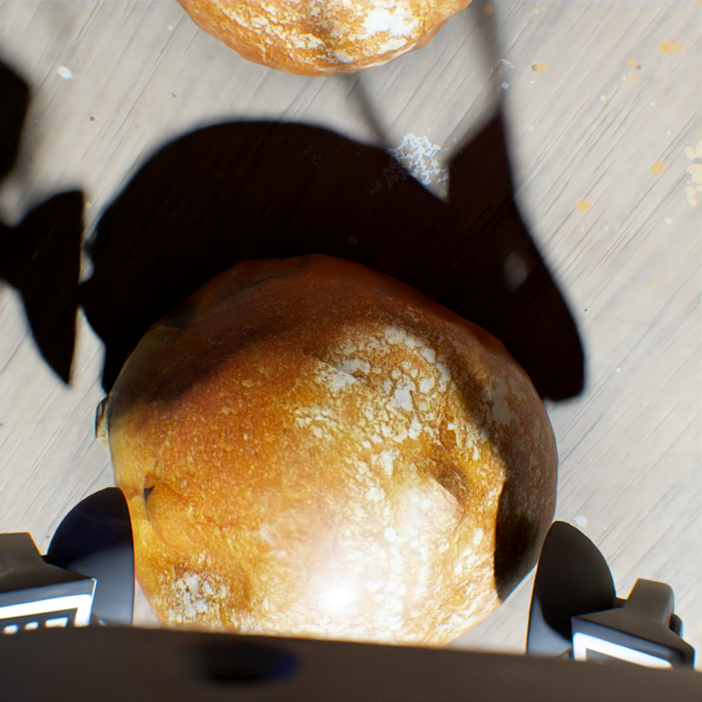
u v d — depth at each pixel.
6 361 0.259
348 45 0.200
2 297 0.255
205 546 0.206
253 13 0.193
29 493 0.267
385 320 0.206
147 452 0.209
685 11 0.225
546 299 0.242
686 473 0.249
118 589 0.189
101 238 0.249
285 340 0.203
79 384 0.259
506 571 0.210
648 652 0.166
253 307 0.210
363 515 0.194
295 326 0.205
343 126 0.238
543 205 0.237
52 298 0.254
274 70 0.236
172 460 0.204
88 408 0.260
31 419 0.262
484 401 0.207
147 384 0.213
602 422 0.248
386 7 0.192
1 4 0.239
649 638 0.166
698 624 0.257
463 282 0.243
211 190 0.244
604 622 0.172
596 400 0.247
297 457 0.194
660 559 0.254
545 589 0.192
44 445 0.263
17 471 0.266
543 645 0.190
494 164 0.236
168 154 0.243
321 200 0.242
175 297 0.251
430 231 0.241
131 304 0.252
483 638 0.263
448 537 0.199
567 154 0.234
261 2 0.190
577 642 0.175
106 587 0.189
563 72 0.230
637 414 0.246
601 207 0.236
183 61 0.238
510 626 0.262
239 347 0.204
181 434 0.202
